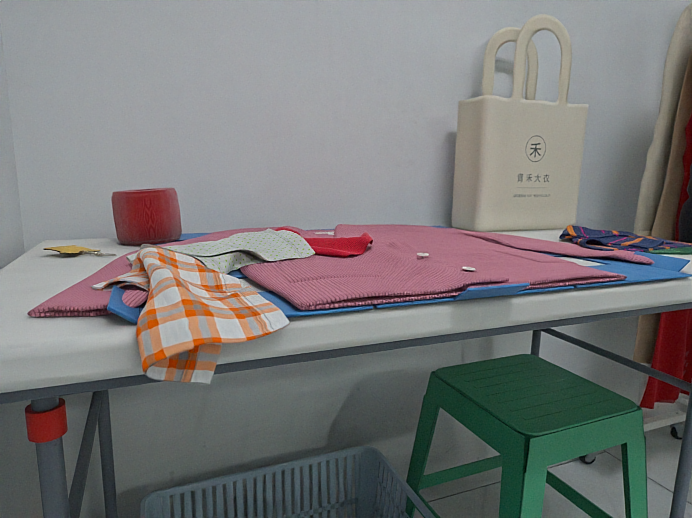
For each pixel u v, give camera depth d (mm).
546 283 550
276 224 1057
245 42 965
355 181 1110
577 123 1134
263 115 1004
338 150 1080
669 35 1403
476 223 1079
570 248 786
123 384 426
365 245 691
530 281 534
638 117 1415
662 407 1714
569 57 1092
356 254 675
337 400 1196
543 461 774
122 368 383
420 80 1126
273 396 1128
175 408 1044
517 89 1054
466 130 1098
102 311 422
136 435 1023
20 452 784
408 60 1106
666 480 1382
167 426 1045
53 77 854
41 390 401
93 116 888
